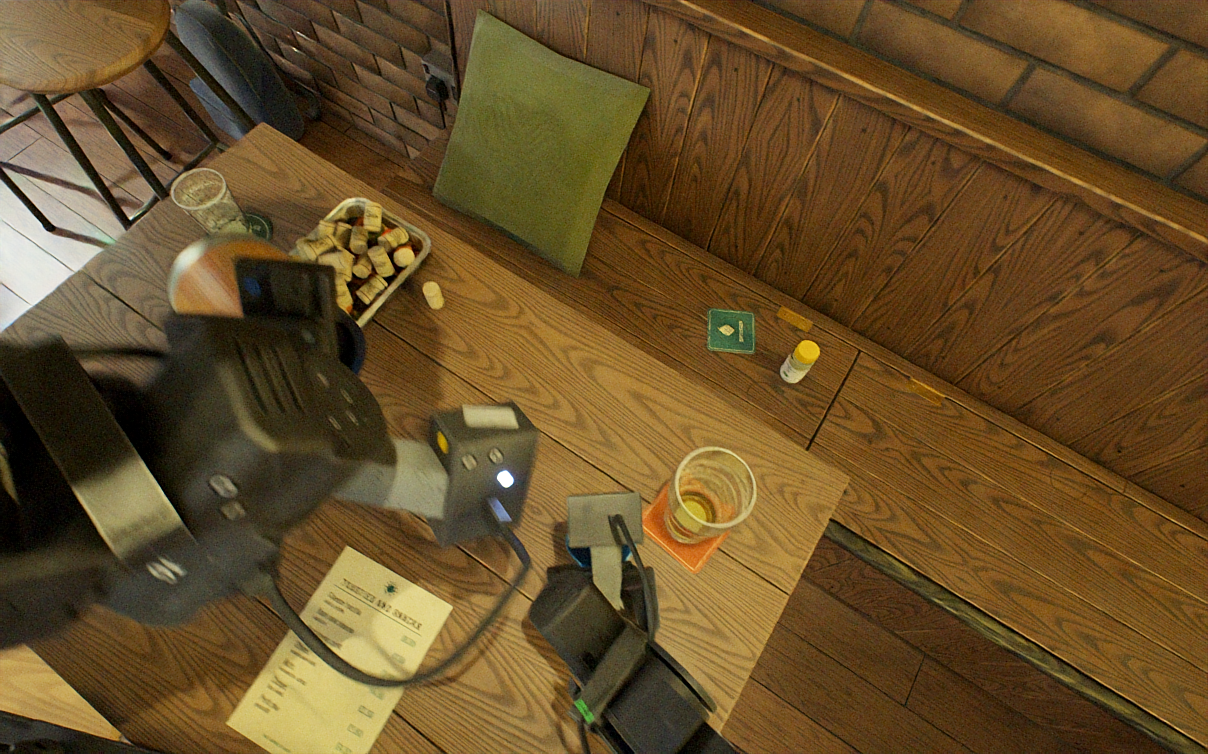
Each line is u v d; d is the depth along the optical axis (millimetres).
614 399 812
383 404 798
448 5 1187
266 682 664
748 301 1232
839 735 1327
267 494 207
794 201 1075
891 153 919
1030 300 966
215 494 191
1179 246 787
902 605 1195
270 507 221
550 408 804
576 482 765
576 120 1091
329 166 952
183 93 2006
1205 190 777
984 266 967
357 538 729
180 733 643
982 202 897
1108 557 1051
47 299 842
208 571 233
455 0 1168
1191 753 935
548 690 671
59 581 176
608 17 1015
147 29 1045
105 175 1861
